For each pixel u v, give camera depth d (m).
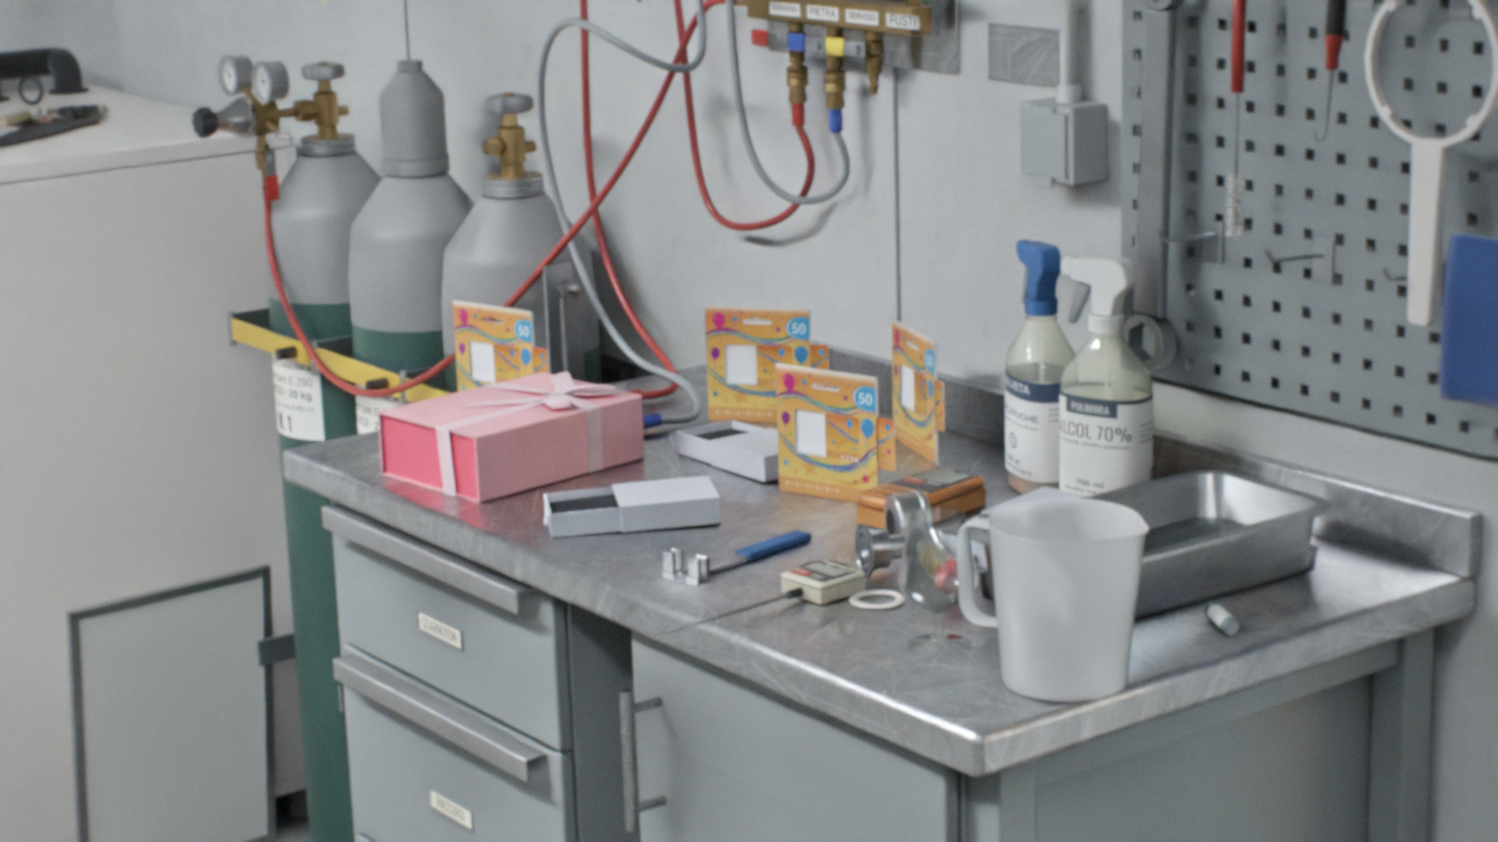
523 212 3.431
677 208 3.421
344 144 3.836
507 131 3.438
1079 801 2.311
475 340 3.142
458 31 3.779
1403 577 2.477
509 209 3.431
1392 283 2.477
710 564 2.562
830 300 3.198
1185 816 2.397
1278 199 2.572
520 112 3.427
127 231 3.929
